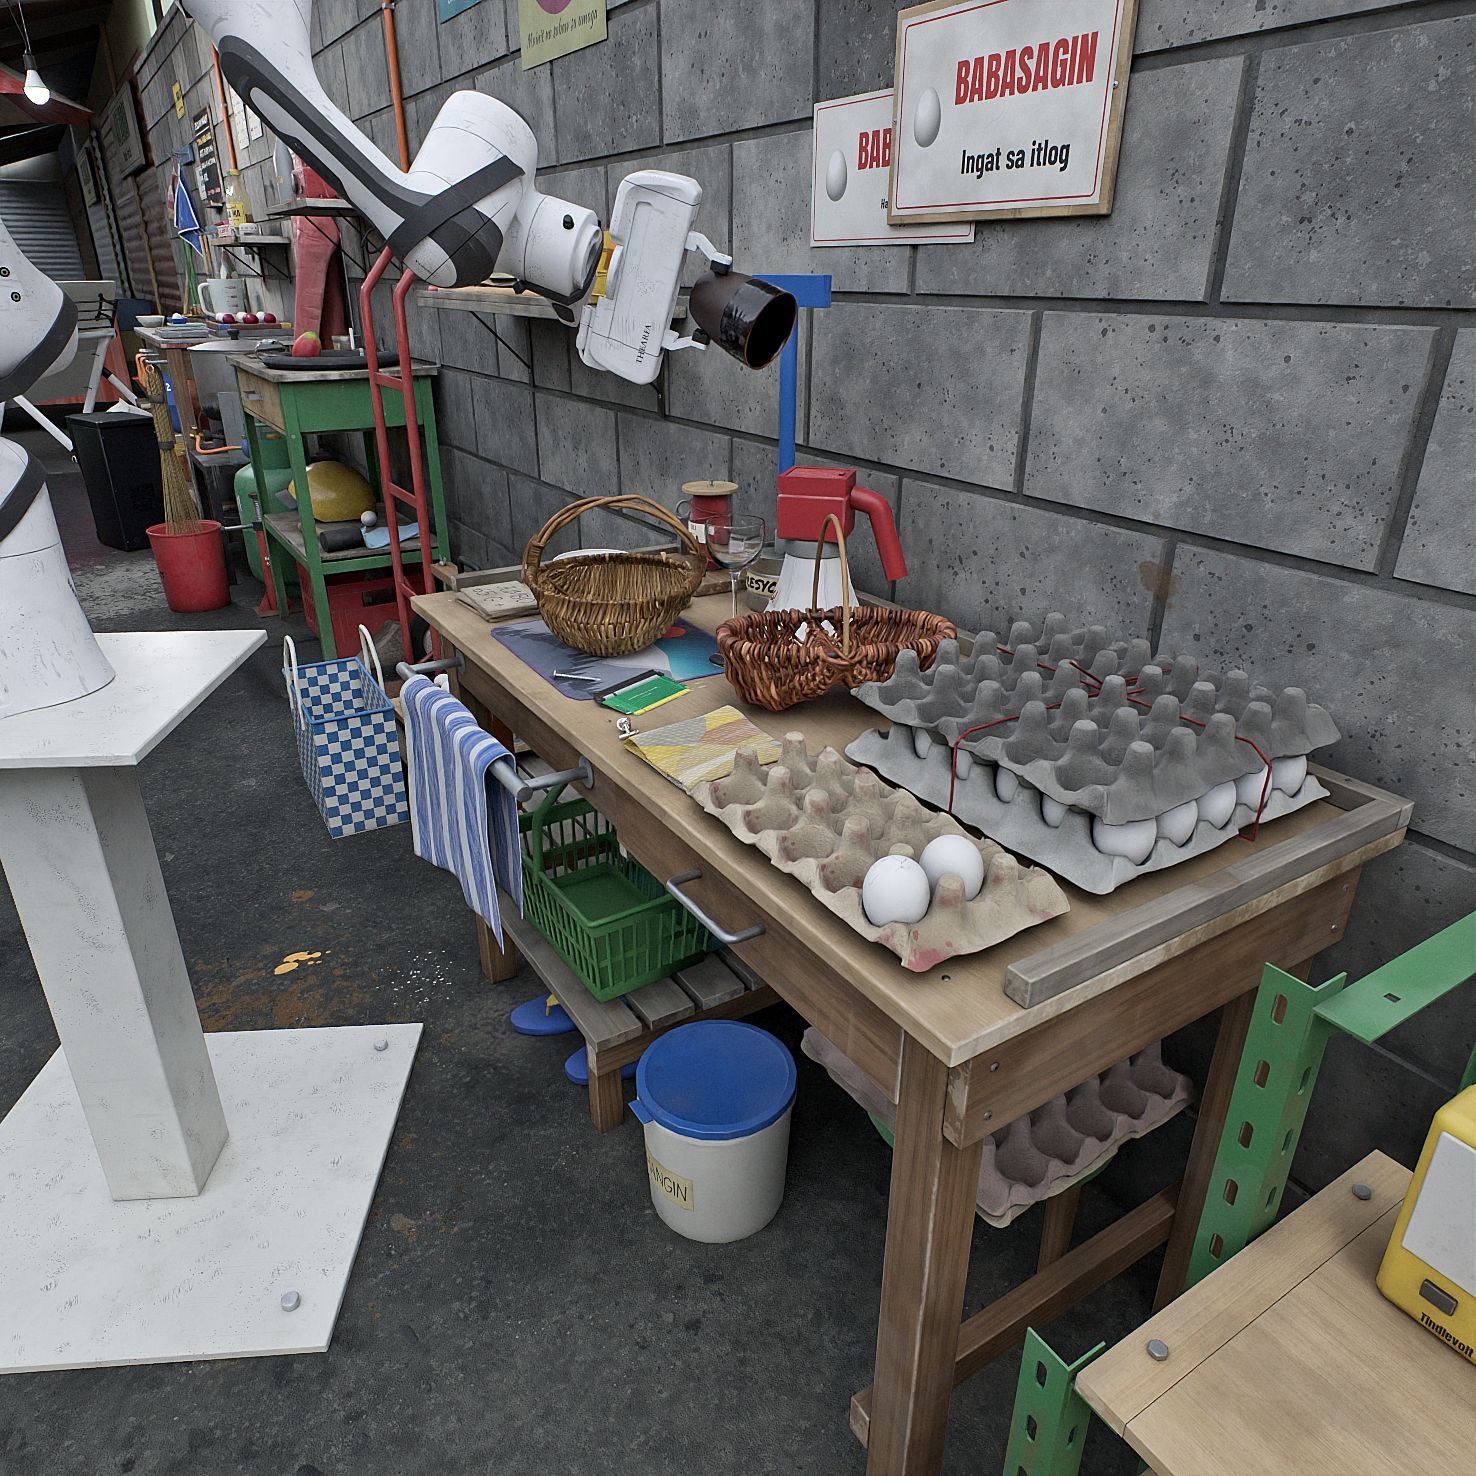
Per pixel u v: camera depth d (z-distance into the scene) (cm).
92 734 93.0
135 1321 110.6
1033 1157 95.2
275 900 186.7
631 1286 116.0
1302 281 85.1
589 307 109.9
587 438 206.0
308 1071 145.2
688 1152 115.1
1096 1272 100.9
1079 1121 100.9
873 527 119.6
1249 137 86.1
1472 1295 59.3
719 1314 112.9
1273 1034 63.7
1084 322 103.4
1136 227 96.4
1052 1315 98.9
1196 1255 72.8
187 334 378.4
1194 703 84.0
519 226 102.6
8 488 93.1
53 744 91.0
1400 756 86.6
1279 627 93.1
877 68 119.5
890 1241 77.3
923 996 64.8
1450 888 85.5
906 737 90.2
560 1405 103.8
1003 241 109.6
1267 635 94.2
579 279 105.5
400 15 242.0
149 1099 119.1
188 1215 123.0
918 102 114.0
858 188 126.0
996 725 83.7
